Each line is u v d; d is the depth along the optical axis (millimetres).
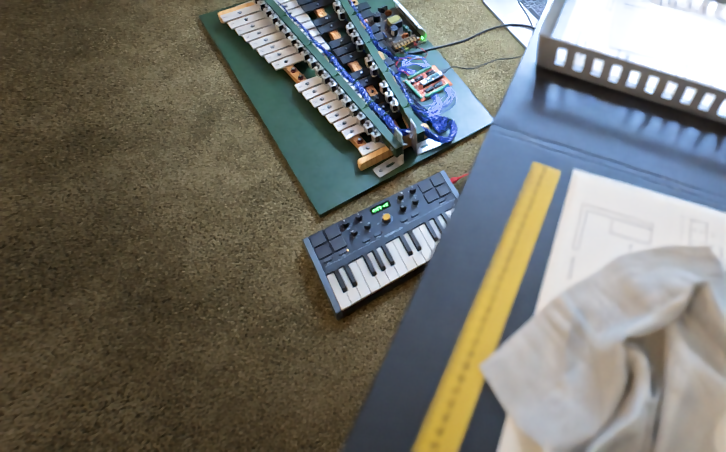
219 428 1133
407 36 1747
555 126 749
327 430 1148
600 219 677
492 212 661
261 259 1321
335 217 1402
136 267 1279
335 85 1533
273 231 1363
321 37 1672
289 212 1393
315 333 1243
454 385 547
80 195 1355
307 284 1303
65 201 1346
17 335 1197
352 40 1634
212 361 1193
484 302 596
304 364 1210
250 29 1650
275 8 1652
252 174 1439
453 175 1520
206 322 1230
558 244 650
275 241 1348
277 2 1728
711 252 669
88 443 1115
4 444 1116
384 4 1839
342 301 1257
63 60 1561
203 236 1334
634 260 648
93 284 1252
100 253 1287
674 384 550
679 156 753
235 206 1386
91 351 1186
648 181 721
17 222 1312
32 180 1368
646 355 592
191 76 1585
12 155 1398
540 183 690
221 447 1119
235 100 1558
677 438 539
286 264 1322
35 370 1168
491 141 719
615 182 712
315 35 1674
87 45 1597
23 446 1113
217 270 1295
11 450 1112
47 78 1524
